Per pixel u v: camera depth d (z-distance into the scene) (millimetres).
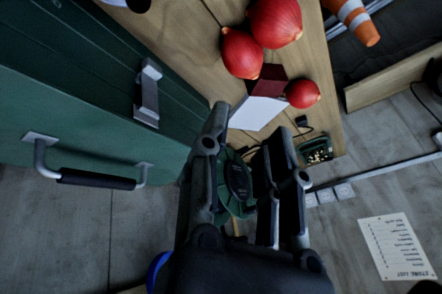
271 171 154
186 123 350
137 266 499
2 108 181
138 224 545
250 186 688
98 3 261
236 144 751
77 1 233
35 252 360
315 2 315
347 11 1021
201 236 81
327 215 1174
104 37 250
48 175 222
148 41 320
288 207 123
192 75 403
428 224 932
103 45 243
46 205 398
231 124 575
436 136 952
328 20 1313
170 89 345
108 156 302
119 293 426
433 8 1120
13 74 153
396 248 973
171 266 75
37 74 165
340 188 1127
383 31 1238
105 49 242
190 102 394
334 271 1092
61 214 412
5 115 189
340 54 1357
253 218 1141
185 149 331
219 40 343
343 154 1178
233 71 329
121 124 236
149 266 525
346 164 1181
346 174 1169
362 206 1090
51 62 179
